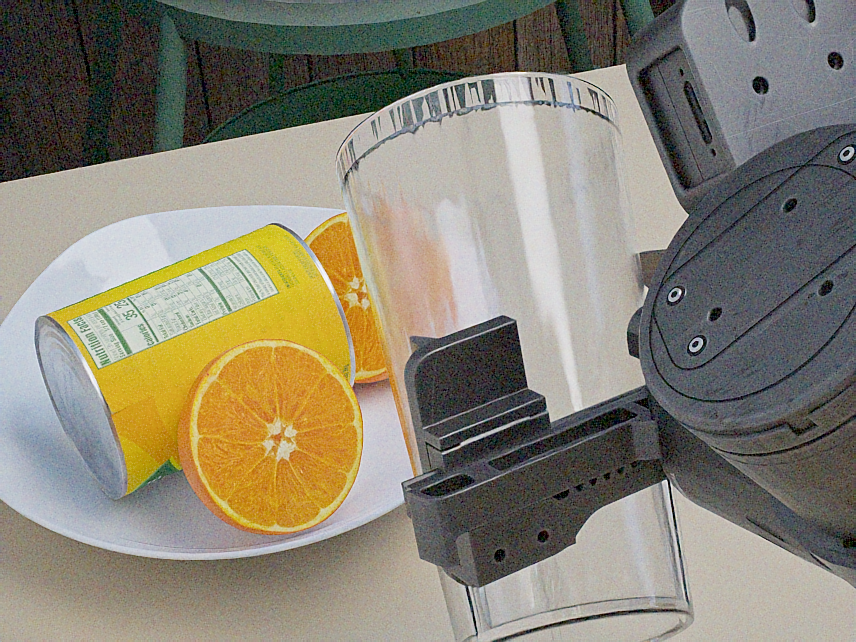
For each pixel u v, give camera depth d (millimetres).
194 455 636
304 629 661
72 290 776
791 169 323
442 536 400
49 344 693
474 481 404
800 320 300
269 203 863
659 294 331
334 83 1742
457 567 422
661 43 374
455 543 401
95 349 661
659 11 2144
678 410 310
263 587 678
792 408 292
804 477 305
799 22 377
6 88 1987
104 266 786
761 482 317
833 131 320
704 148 376
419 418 414
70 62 1987
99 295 688
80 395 679
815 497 311
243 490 644
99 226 858
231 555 644
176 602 675
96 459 699
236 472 644
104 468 691
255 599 674
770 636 645
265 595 675
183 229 800
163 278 690
